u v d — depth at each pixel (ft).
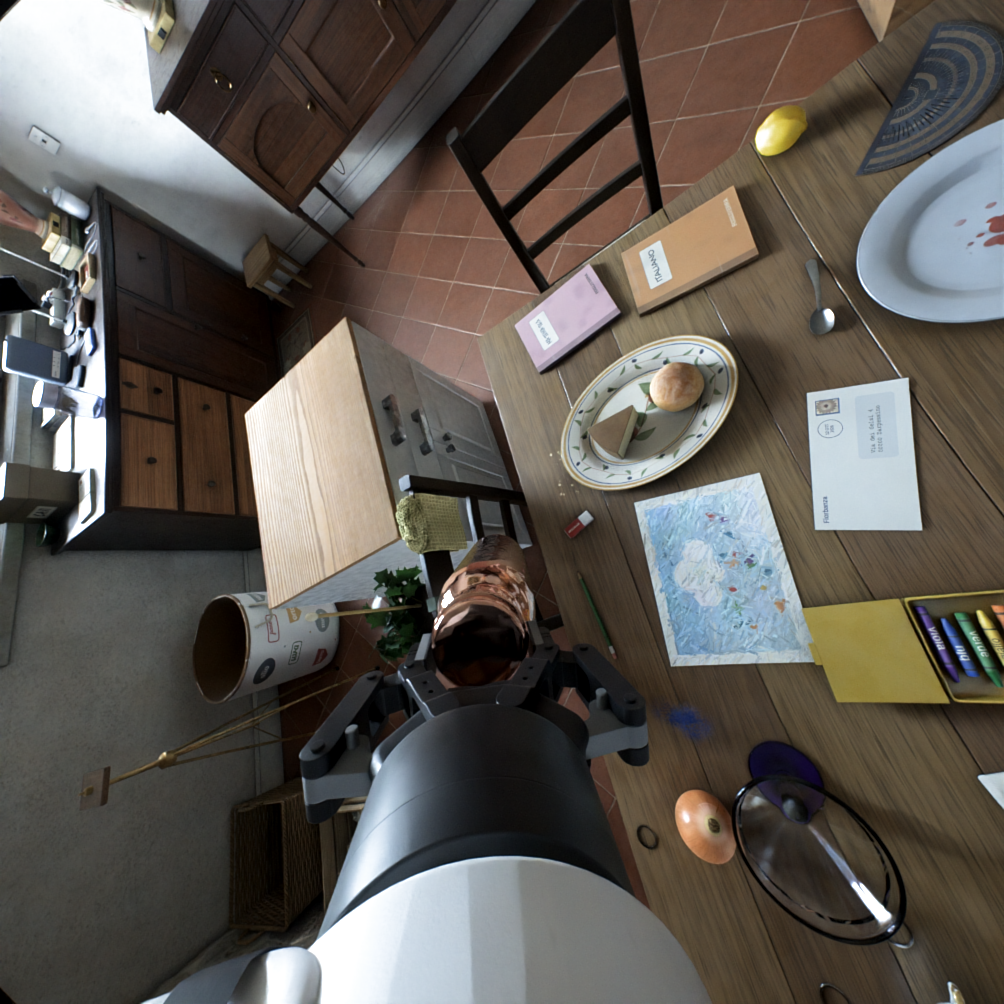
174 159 7.197
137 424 6.085
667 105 5.249
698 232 2.348
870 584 1.809
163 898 5.883
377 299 7.830
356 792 0.461
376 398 3.788
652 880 2.102
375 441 3.500
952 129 1.892
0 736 5.264
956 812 1.632
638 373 2.421
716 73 4.984
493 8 6.531
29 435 6.386
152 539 6.625
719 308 2.269
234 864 6.572
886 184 1.979
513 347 2.966
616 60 5.715
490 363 3.058
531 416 2.813
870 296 1.943
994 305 1.702
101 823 5.649
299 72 5.473
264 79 5.459
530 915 0.195
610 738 0.488
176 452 6.368
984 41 1.882
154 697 6.441
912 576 1.750
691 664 2.115
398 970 0.180
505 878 0.210
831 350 1.986
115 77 6.273
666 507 2.277
